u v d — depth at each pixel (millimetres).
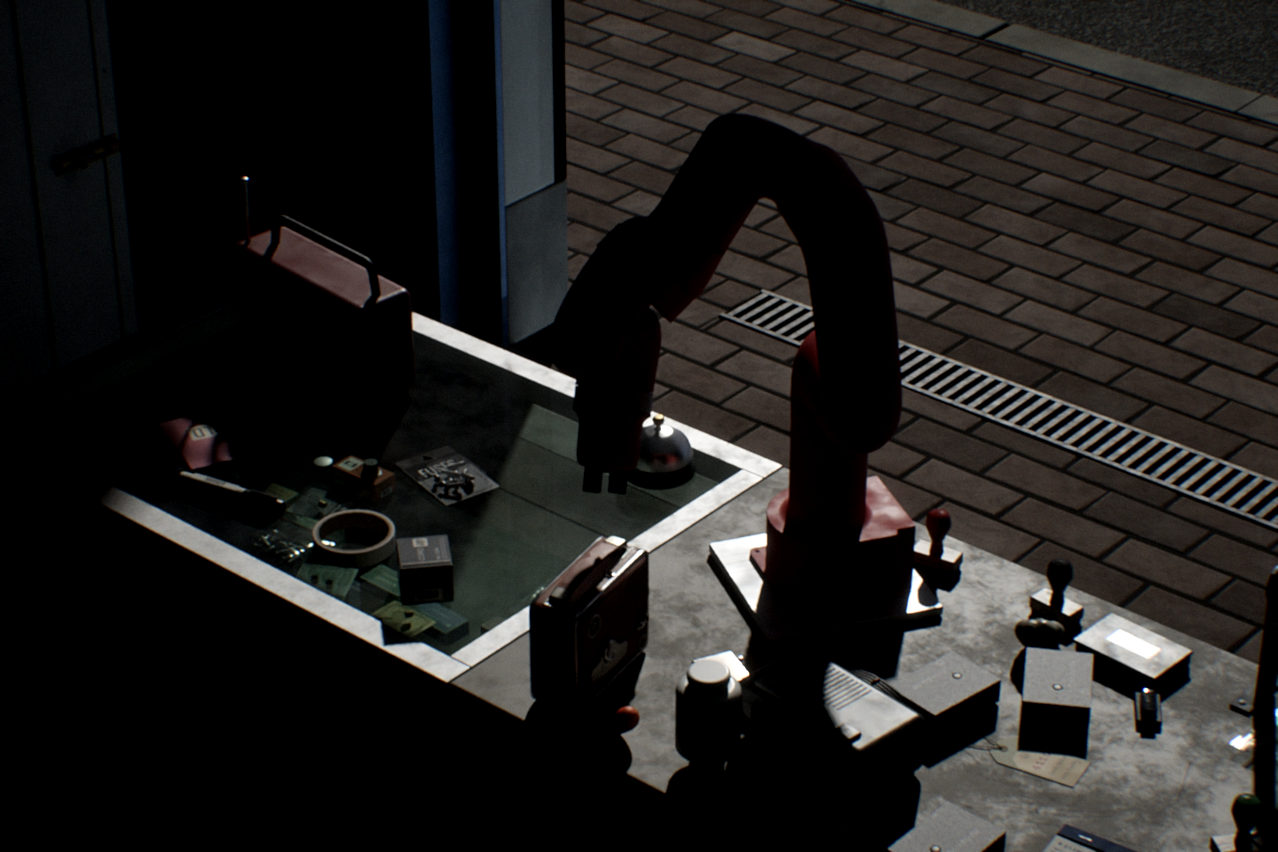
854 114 6265
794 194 2584
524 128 5047
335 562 2899
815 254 2541
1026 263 5605
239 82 5153
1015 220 5780
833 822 2489
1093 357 5255
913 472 4882
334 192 5094
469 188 4945
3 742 4179
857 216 2530
